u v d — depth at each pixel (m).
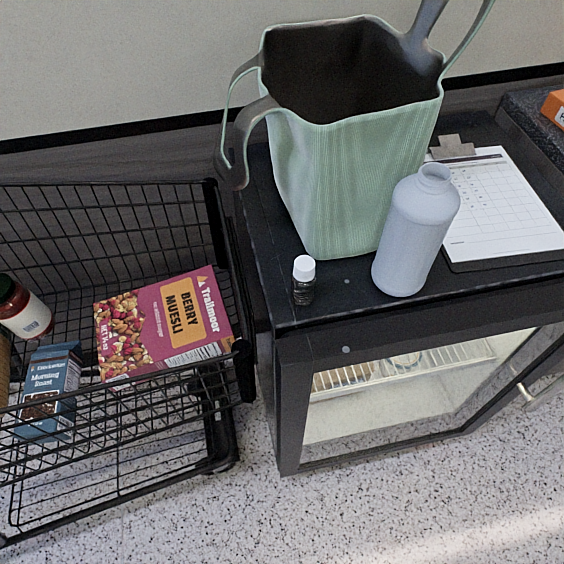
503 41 0.891
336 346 0.646
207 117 0.885
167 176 0.983
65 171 0.917
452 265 0.721
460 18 0.833
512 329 0.700
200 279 0.934
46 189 0.943
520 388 0.961
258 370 1.389
